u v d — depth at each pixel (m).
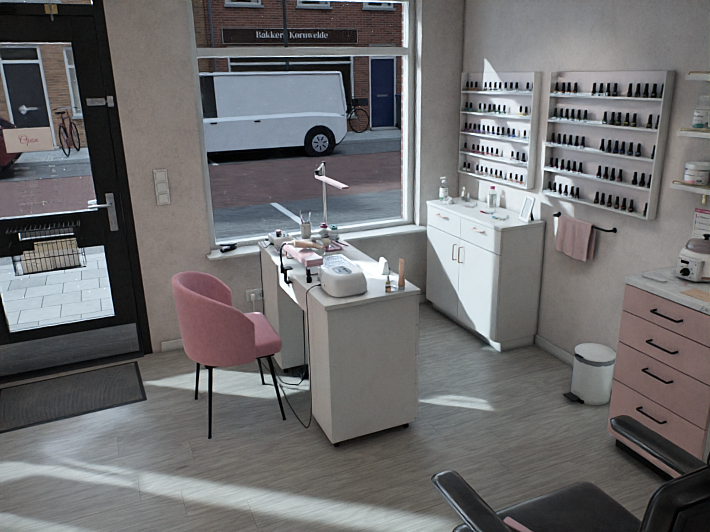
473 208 4.182
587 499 1.654
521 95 3.831
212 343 2.928
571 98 3.439
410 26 4.233
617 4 3.062
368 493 2.663
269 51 3.891
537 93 3.660
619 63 3.103
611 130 3.208
